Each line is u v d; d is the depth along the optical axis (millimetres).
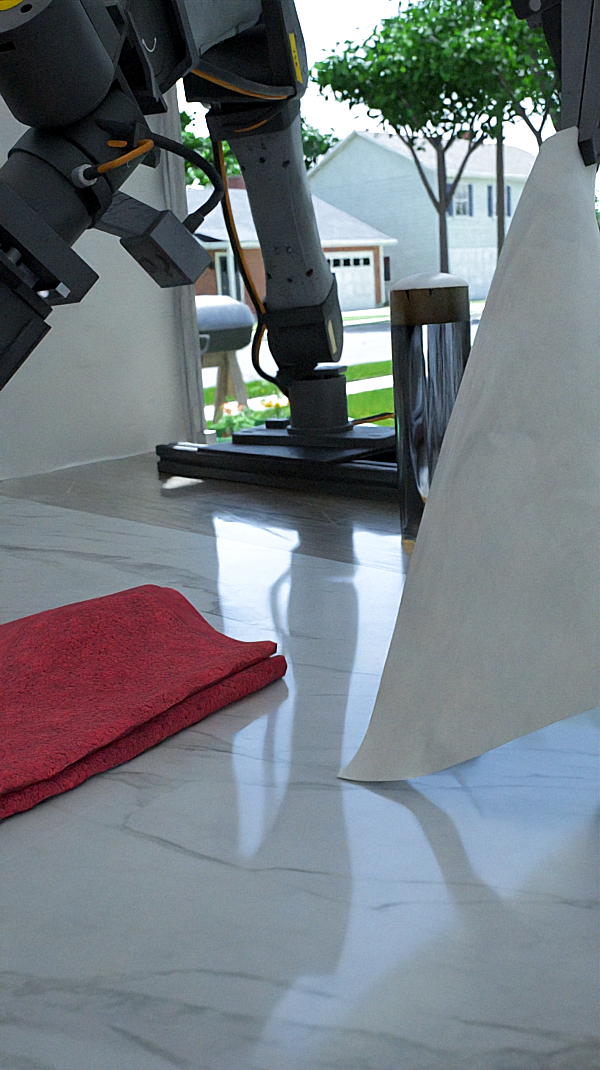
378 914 320
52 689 475
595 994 278
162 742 452
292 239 930
